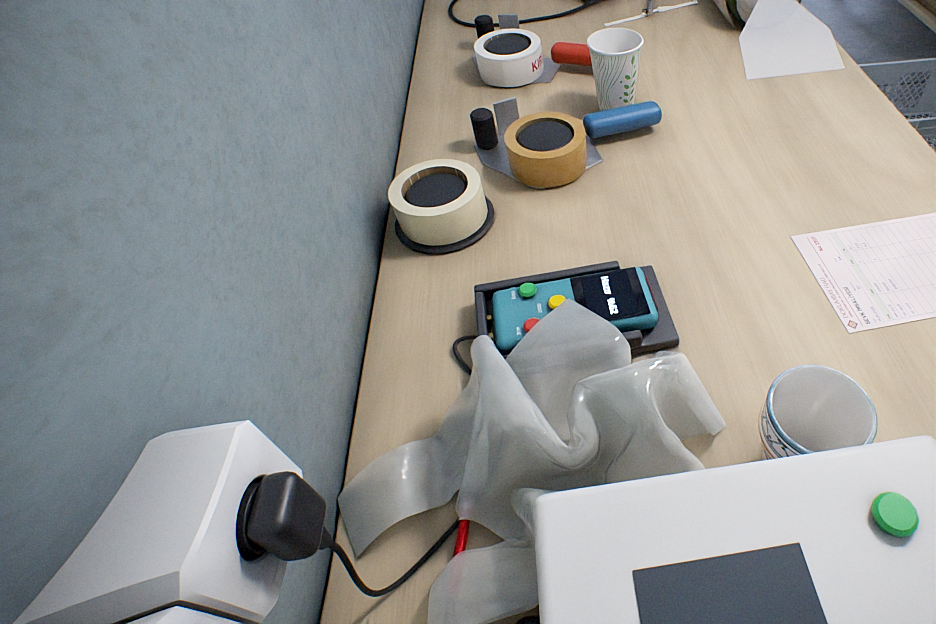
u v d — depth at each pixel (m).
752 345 0.587
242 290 0.389
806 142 0.819
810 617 0.280
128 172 0.303
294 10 0.533
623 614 0.284
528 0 1.170
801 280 0.644
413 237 0.684
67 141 0.278
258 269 0.413
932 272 0.646
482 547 0.462
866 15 3.083
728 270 0.657
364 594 0.440
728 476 0.330
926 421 0.526
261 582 0.301
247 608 0.290
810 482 0.326
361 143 0.682
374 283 0.664
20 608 0.252
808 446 0.501
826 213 0.718
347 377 0.551
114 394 0.278
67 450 0.259
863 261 0.660
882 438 0.516
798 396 0.470
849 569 0.295
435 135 0.854
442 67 0.992
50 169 0.269
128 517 0.270
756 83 0.931
